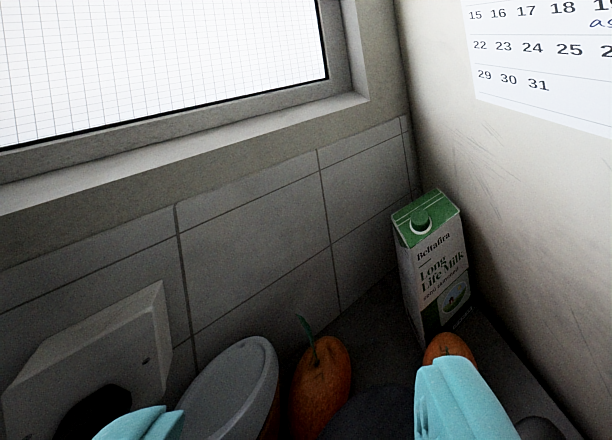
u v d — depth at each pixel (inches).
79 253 7.98
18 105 9.99
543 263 9.50
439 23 13.12
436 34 13.46
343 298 12.85
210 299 9.75
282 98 15.21
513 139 9.97
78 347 7.08
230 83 14.35
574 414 9.17
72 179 9.13
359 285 13.44
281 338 11.04
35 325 7.36
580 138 7.78
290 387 9.46
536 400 9.37
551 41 8.14
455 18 12.01
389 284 13.97
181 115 12.34
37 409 6.55
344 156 13.68
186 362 9.18
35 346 7.33
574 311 8.66
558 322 9.26
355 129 14.64
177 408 7.82
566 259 8.68
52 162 9.88
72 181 8.99
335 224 13.00
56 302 7.62
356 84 17.35
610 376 7.90
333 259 12.75
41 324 7.43
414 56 15.71
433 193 13.96
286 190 11.77
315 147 13.14
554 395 9.82
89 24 11.35
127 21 12.09
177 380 8.99
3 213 7.50
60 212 8.05
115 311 8.01
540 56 8.53
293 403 8.95
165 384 8.04
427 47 14.35
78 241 8.14
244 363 8.93
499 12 9.75
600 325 7.97
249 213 10.81
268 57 15.69
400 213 12.71
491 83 10.55
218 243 10.08
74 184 8.78
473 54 11.24
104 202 8.62
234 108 13.69
